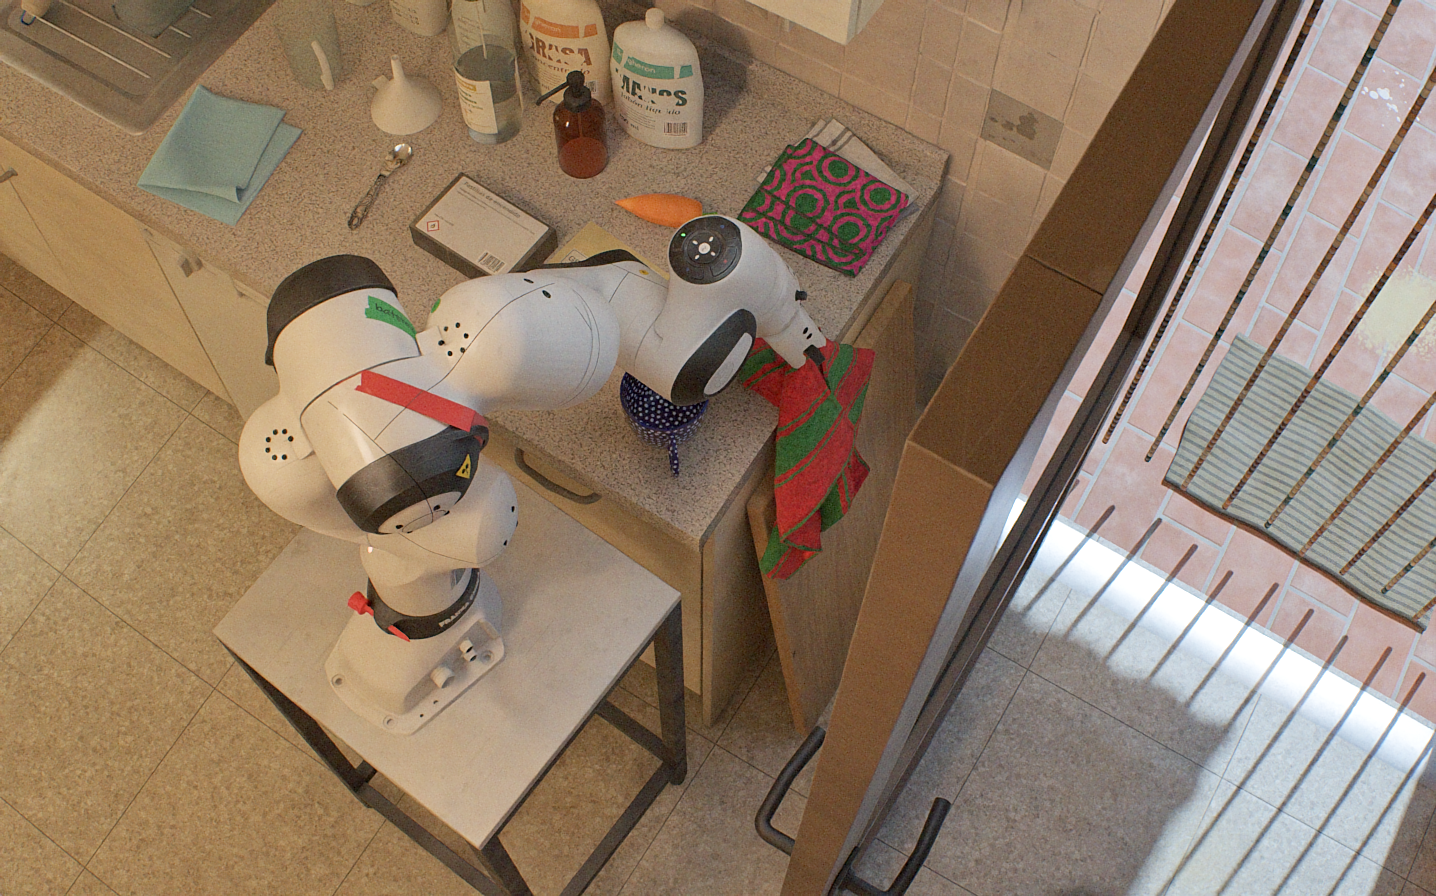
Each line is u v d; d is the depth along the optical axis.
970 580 0.706
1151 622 2.664
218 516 2.712
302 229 1.927
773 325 1.503
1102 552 2.725
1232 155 1.536
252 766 2.501
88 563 2.659
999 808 2.509
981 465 0.526
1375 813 2.508
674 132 1.960
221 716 2.539
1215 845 2.482
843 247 1.913
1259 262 2.124
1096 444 2.830
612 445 1.796
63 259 2.544
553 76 1.971
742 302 1.408
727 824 2.486
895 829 2.489
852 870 1.419
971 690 2.604
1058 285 0.562
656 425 1.801
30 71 2.048
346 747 2.524
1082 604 2.682
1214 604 2.687
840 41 1.372
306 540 1.772
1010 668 2.624
